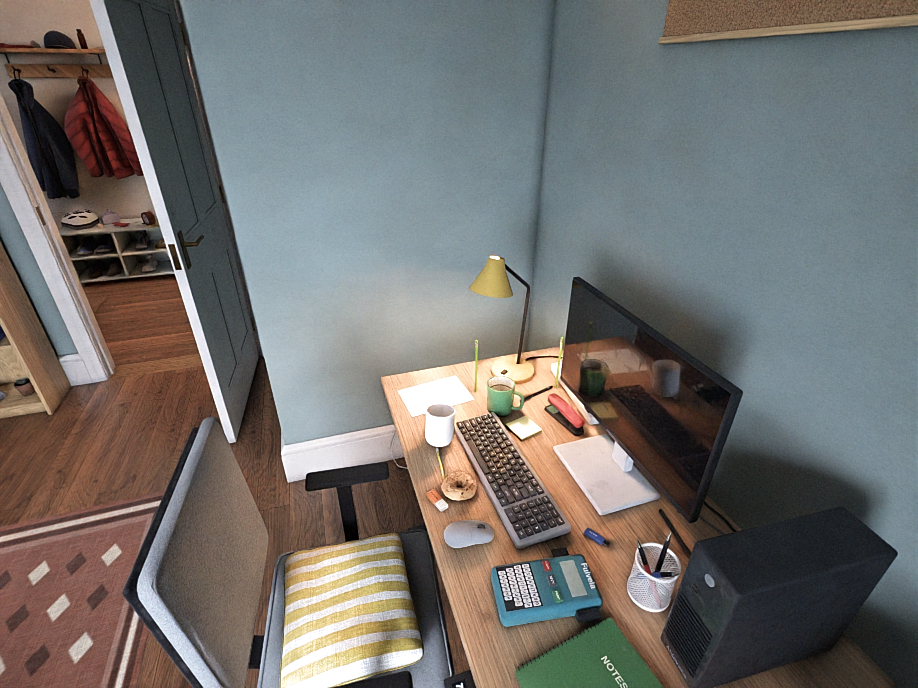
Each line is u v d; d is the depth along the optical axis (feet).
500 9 5.135
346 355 6.521
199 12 4.379
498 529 3.536
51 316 8.690
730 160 3.432
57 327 8.806
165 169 6.127
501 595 2.959
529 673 2.655
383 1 4.776
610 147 4.719
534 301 6.926
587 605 2.925
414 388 5.099
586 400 4.154
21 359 7.953
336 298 6.091
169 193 6.155
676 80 3.795
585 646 2.781
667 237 4.153
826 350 2.977
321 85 4.948
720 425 2.736
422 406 4.825
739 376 3.642
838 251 2.821
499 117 5.666
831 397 2.991
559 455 4.169
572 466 4.041
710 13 3.353
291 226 5.509
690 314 4.030
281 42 4.674
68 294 8.565
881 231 2.593
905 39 2.369
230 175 5.073
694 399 2.902
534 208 6.368
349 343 6.450
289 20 4.613
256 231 5.416
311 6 4.615
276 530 6.397
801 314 3.097
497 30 5.222
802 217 2.995
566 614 2.924
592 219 5.204
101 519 6.523
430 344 6.864
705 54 3.499
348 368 6.627
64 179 12.728
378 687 2.829
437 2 4.924
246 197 5.221
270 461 7.526
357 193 5.566
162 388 9.244
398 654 3.398
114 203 13.810
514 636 2.866
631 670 2.670
